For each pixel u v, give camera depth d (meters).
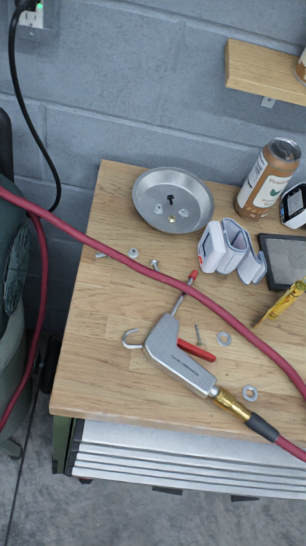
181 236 0.783
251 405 0.648
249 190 0.777
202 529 1.395
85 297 0.685
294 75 0.626
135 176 0.834
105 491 1.400
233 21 0.626
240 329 0.691
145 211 0.780
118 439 0.664
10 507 1.323
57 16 0.621
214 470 0.772
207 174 0.888
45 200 1.000
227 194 0.857
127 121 0.798
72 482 1.395
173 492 1.431
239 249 0.731
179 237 0.781
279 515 1.459
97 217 0.768
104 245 0.703
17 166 0.916
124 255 0.705
